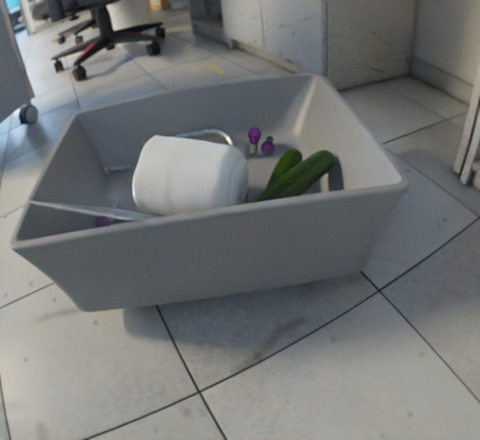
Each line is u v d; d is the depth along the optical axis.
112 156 0.668
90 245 0.388
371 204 0.397
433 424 0.359
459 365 0.409
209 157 0.459
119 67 1.439
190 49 1.494
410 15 0.955
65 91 1.327
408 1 0.913
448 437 0.342
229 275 0.453
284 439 0.379
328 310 0.505
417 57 1.064
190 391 0.436
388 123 0.868
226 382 0.442
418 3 0.927
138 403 0.426
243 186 0.507
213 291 0.472
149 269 0.427
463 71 0.917
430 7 0.894
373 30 0.935
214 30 1.547
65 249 0.387
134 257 0.410
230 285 0.467
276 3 0.971
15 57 0.954
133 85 1.227
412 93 1.007
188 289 0.463
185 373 0.455
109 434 0.393
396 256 0.560
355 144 0.499
